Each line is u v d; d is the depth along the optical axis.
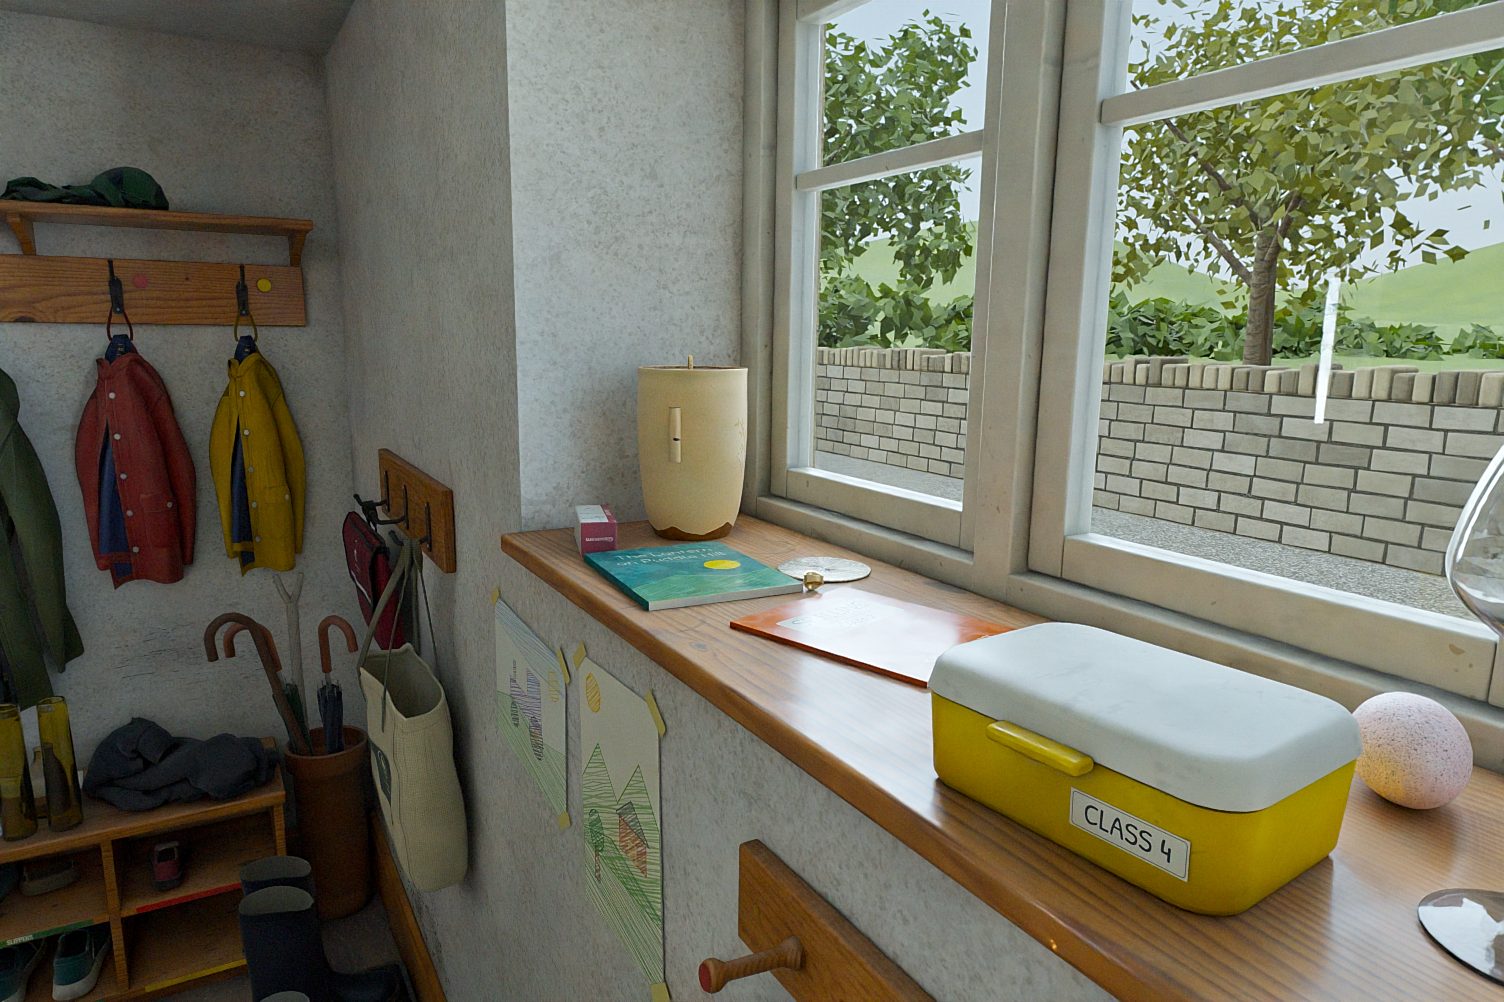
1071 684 0.494
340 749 2.440
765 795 0.712
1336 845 0.473
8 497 2.088
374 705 1.631
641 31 1.181
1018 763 0.490
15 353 2.137
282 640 2.525
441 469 1.590
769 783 0.705
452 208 1.383
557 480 1.223
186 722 2.440
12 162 2.079
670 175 1.232
